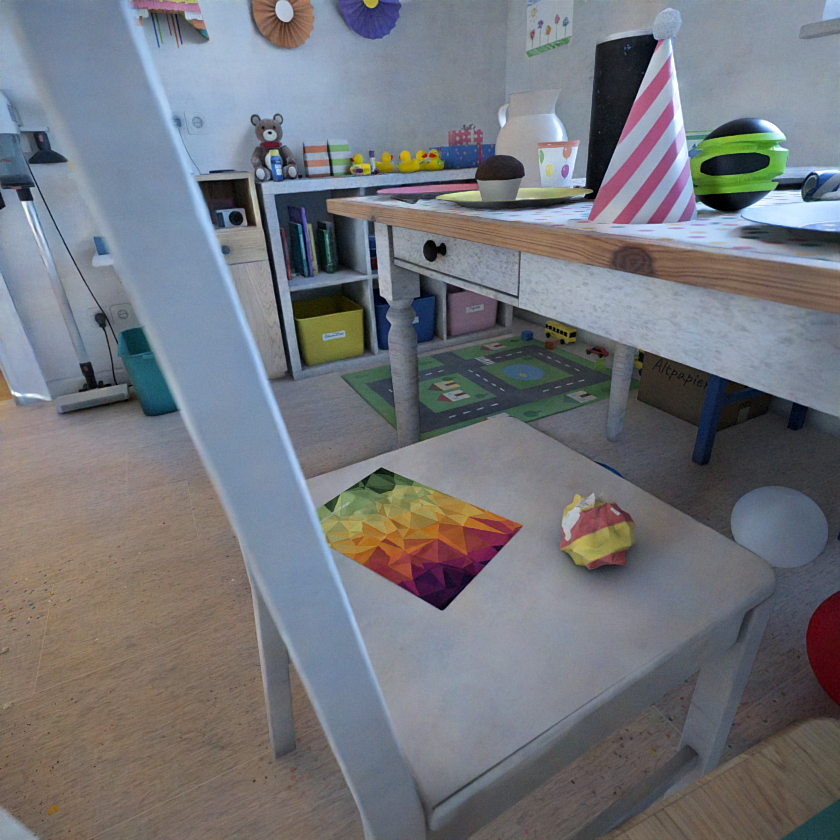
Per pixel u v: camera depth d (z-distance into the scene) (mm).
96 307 2101
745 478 1406
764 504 1061
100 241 1860
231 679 934
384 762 278
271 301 2028
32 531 1355
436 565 519
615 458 1528
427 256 842
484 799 364
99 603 1116
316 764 795
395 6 2154
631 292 535
